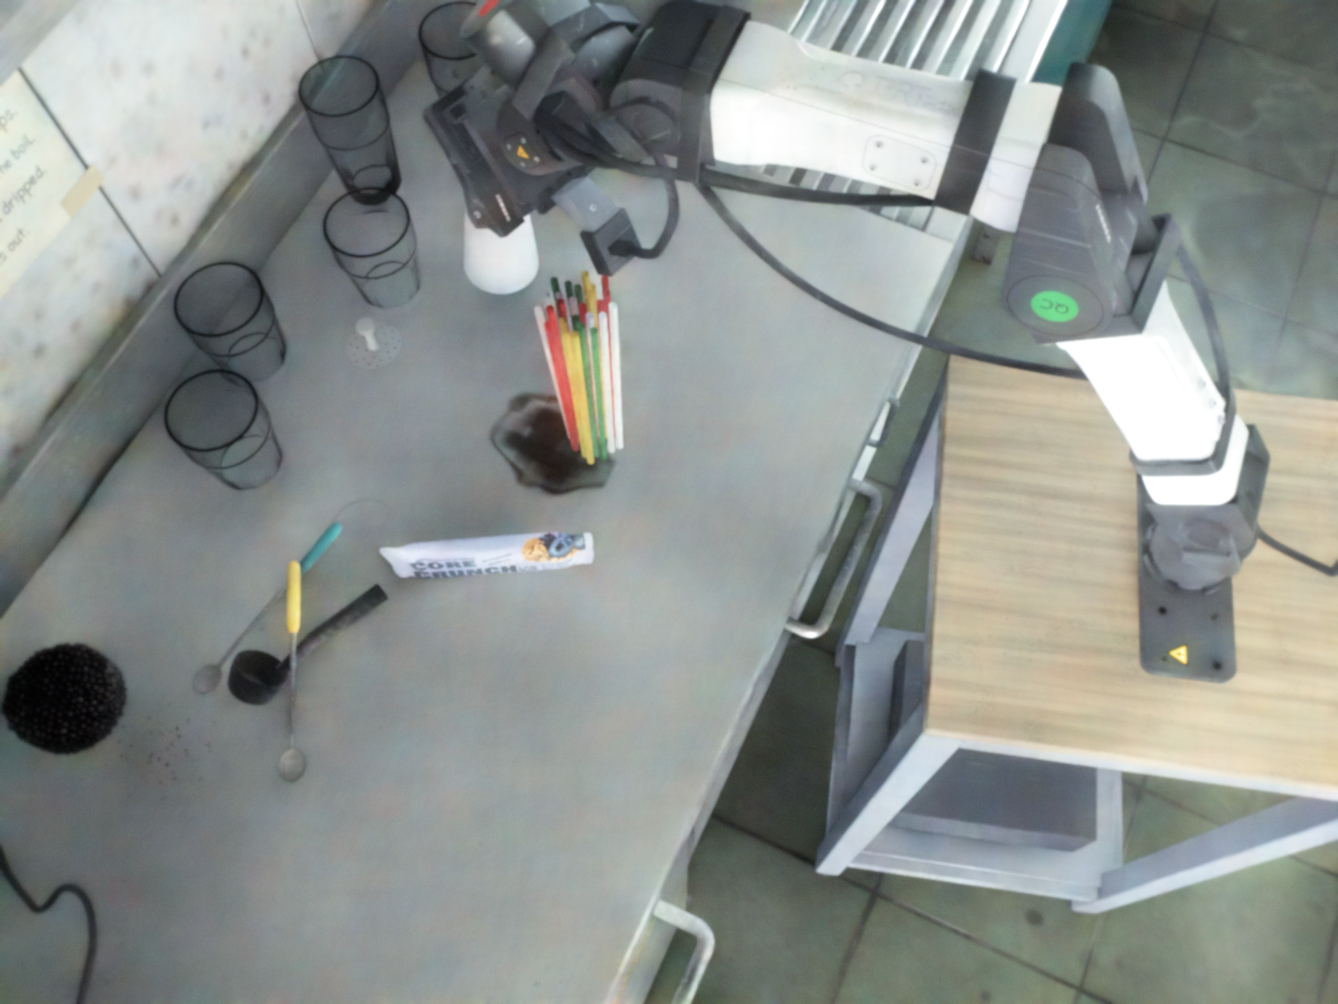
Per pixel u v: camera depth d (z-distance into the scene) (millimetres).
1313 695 897
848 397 1007
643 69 659
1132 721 891
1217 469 774
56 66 792
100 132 851
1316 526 955
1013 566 944
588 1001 812
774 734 1755
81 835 863
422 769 880
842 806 1564
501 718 895
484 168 816
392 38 1123
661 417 1001
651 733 889
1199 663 899
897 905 1653
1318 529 954
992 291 2076
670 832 859
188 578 945
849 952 1630
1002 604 931
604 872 848
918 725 931
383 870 850
